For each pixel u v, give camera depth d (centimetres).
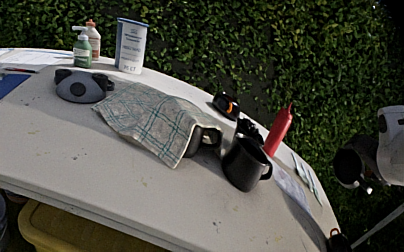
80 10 80.2
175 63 82.7
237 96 73.1
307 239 23.5
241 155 27.3
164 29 67.8
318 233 23.8
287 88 42.9
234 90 71.9
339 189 41.4
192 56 71.4
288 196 30.9
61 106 44.6
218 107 49.4
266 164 24.3
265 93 58.1
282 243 24.2
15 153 35.9
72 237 66.8
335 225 24.1
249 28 37.4
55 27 90.9
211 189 31.3
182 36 67.0
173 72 87.8
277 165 37.8
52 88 50.5
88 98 44.2
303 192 32.1
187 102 31.5
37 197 35.0
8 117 42.6
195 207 29.2
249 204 29.5
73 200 31.2
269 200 30.1
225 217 28.0
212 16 45.5
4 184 36.1
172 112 30.1
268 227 26.4
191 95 55.3
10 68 59.9
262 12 25.7
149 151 36.1
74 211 33.6
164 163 34.4
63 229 68.4
